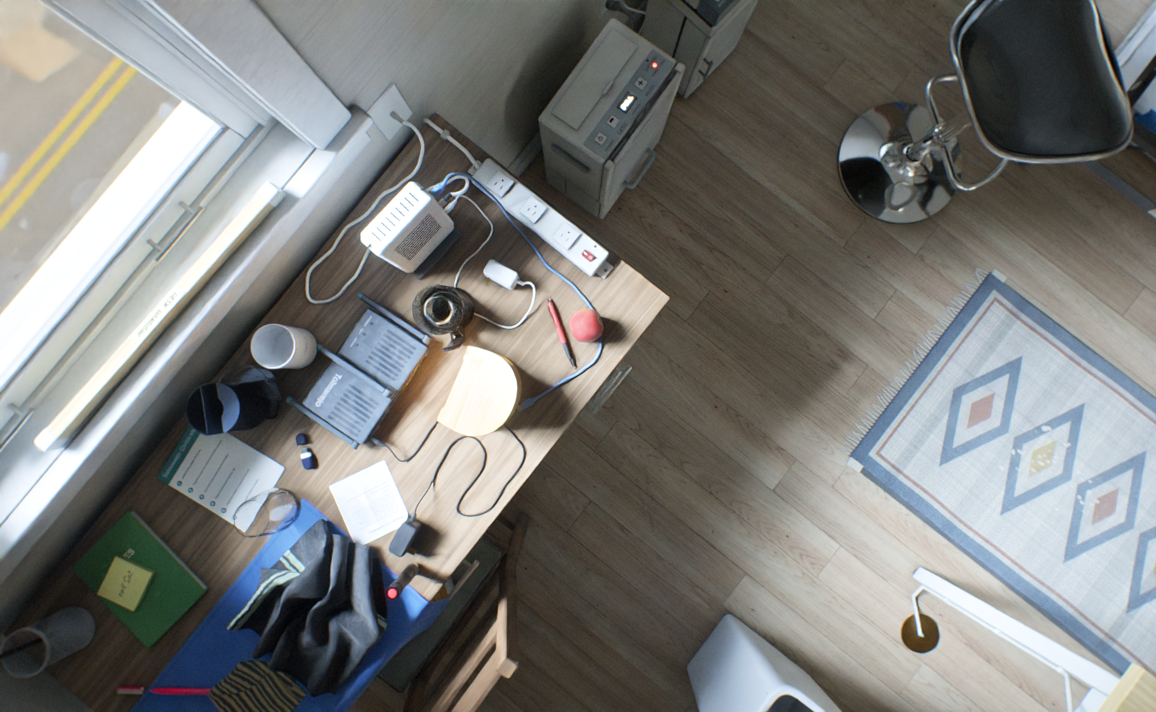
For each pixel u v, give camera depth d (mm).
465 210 1124
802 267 1875
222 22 632
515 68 1362
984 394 1846
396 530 1092
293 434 1102
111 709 1075
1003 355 1853
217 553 1090
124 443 1043
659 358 1858
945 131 1617
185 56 729
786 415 1849
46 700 1146
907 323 1864
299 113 828
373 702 1803
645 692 1804
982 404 1844
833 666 1808
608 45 1391
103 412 913
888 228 1880
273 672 1068
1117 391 1847
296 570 1083
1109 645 1805
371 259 1119
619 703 1802
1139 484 1832
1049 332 1857
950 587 1652
